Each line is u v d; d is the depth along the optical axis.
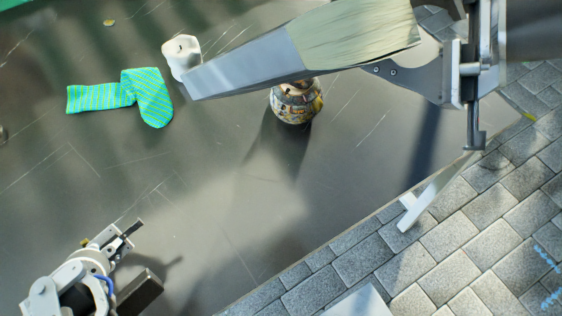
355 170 0.668
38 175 0.675
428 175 0.661
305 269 1.325
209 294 0.568
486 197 1.451
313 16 0.206
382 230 1.391
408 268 1.322
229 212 0.633
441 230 1.388
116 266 0.591
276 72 0.224
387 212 1.424
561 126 1.603
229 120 0.728
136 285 0.441
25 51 0.831
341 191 0.648
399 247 1.358
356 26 0.225
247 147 0.696
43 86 0.780
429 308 1.253
